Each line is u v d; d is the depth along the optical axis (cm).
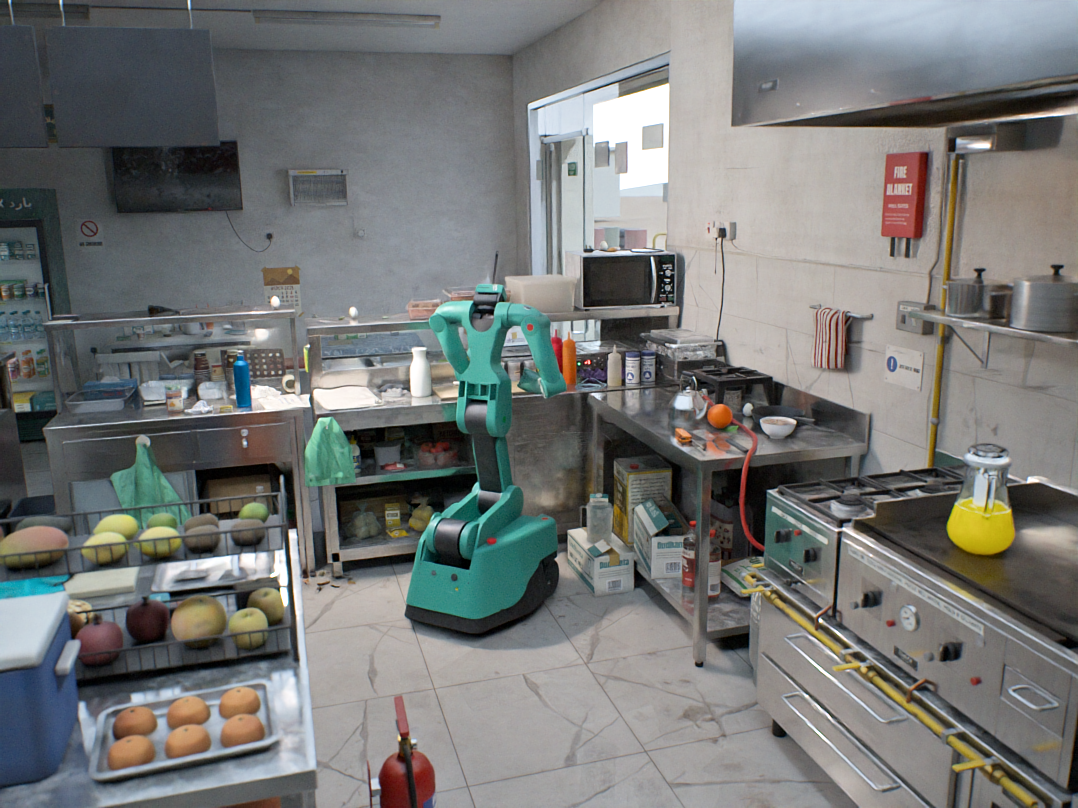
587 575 415.7
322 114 751.5
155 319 418.9
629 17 533.5
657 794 273.8
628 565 410.4
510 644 367.6
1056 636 190.5
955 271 294.0
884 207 319.6
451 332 393.8
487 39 703.9
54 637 147.2
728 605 365.3
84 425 395.8
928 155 301.7
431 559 383.6
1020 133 259.1
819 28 214.5
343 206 771.8
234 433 414.9
